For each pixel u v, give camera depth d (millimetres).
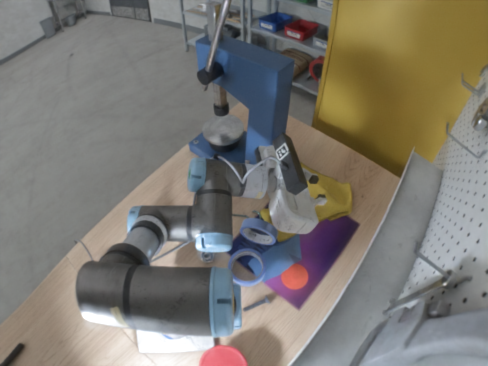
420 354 168
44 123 2489
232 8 2651
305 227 496
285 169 485
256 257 713
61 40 4101
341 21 734
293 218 478
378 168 885
